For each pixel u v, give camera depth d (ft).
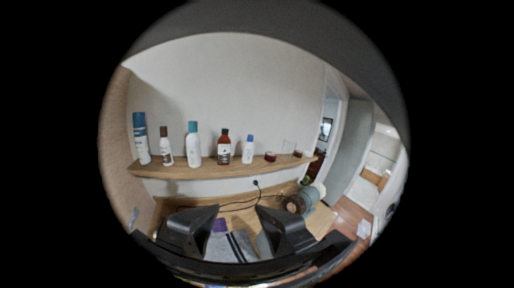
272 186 2.041
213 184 1.397
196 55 0.707
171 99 0.780
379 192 3.310
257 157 1.456
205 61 0.793
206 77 0.884
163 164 0.742
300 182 2.202
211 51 0.763
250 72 1.082
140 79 0.441
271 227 0.237
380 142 5.596
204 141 1.139
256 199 1.802
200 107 0.984
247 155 1.173
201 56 0.742
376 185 4.553
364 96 2.396
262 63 1.093
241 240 0.868
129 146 0.569
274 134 1.599
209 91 0.965
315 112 1.963
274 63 1.160
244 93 1.160
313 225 1.109
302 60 1.337
